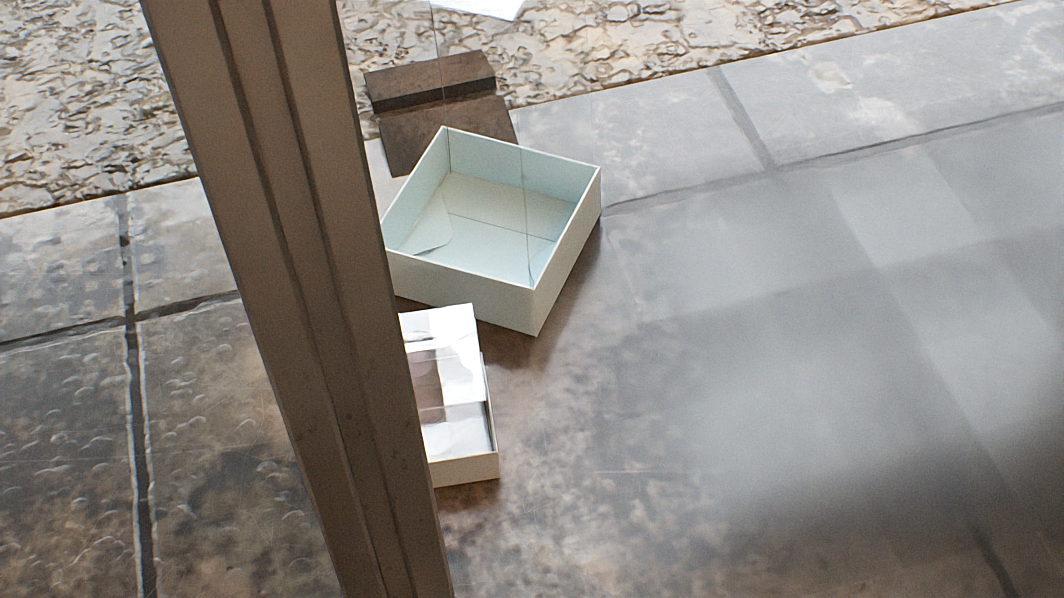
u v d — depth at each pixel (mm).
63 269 629
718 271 606
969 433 539
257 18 268
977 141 656
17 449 559
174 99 268
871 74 695
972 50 704
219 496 538
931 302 587
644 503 525
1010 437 536
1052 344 567
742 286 599
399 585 460
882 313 584
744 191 641
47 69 734
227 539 524
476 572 508
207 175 284
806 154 656
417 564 436
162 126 696
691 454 539
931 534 509
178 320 603
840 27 723
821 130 667
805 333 578
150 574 515
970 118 668
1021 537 506
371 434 388
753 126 672
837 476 528
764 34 722
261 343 330
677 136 670
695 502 524
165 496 539
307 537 523
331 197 299
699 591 498
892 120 670
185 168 673
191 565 517
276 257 309
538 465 540
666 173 652
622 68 709
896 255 607
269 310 322
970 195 630
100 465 551
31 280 625
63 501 540
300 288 332
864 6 734
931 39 712
